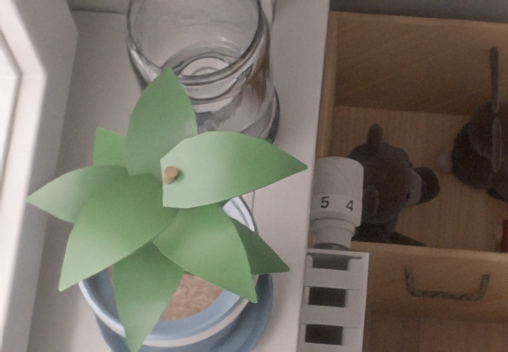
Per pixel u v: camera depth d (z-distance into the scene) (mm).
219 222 797
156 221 781
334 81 1883
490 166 1885
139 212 783
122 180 792
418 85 1944
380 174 1757
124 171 824
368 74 1923
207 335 883
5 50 915
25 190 927
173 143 806
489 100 1972
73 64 1082
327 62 1745
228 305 877
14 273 908
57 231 1033
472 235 1964
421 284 1775
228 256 791
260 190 1043
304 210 1037
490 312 1875
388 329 1929
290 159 784
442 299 1834
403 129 2023
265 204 1039
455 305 1857
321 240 1195
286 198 1040
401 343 1922
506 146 1821
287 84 1074
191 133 805
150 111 810
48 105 966
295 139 1057
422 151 2011
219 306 898
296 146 1055
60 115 1005
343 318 1150
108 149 865
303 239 1028
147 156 806
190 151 785
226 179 772
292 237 1029
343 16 1769
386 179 1755
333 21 1766
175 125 808
